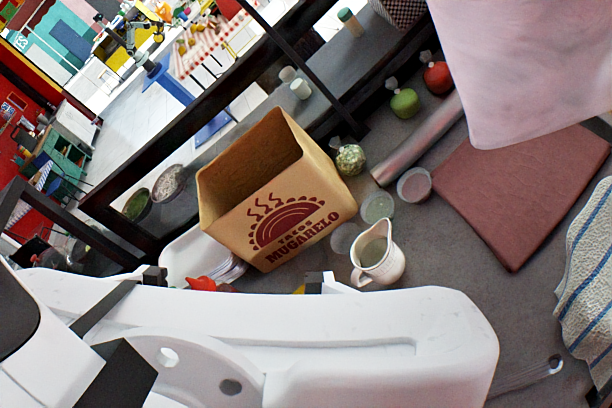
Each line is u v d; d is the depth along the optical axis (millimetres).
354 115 978
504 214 335
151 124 4726
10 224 3853
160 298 135
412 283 409
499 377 202
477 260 341
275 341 94
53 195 5120
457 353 52
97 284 152
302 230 615
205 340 83
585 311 130
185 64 2777
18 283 59
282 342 93
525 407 138
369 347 81
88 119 6524
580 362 108
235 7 2574
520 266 270
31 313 54
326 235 616
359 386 56
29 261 2047
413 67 903
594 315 115
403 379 52
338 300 111
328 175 578
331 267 556
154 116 4840
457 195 425
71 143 5681
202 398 77
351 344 84
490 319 269
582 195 239
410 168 551
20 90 6414
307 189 579
